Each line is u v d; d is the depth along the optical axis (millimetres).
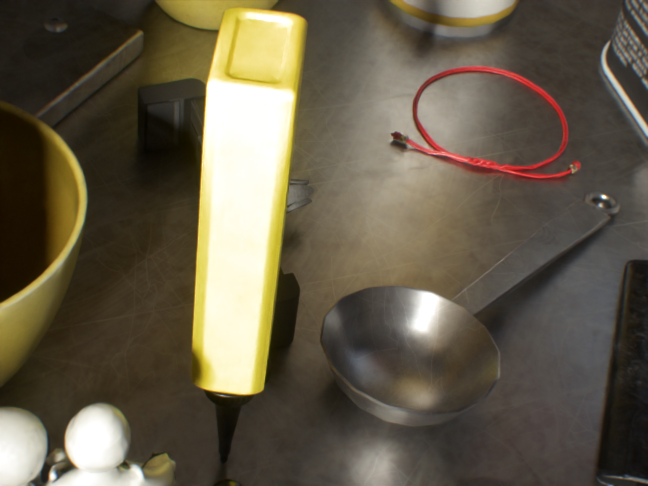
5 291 445
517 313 473
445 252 491
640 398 443
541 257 479
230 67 297
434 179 518
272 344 449
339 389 442
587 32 594
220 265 331
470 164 526
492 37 585
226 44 301
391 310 454
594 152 538
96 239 479
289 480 416
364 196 508
